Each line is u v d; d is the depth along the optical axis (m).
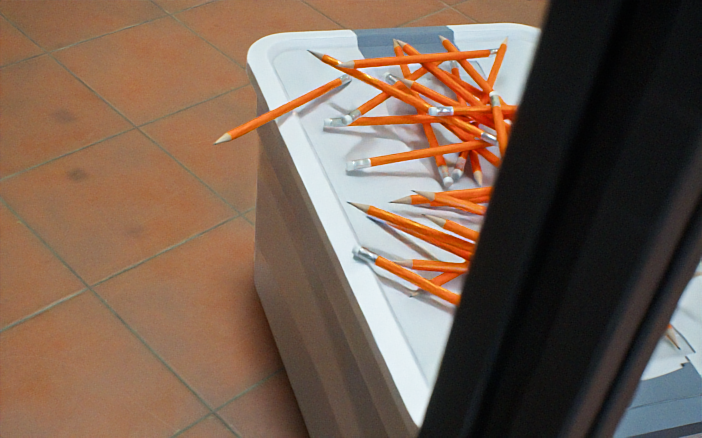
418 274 0.713
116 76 1.305
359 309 0.674
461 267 0.702
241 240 1.100
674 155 0.201
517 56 0.969
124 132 1.217
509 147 0.232
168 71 1.332
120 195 1.128
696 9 0.186
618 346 0.243
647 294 0.234
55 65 1.304
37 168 1.142
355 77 0.834
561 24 0.209
